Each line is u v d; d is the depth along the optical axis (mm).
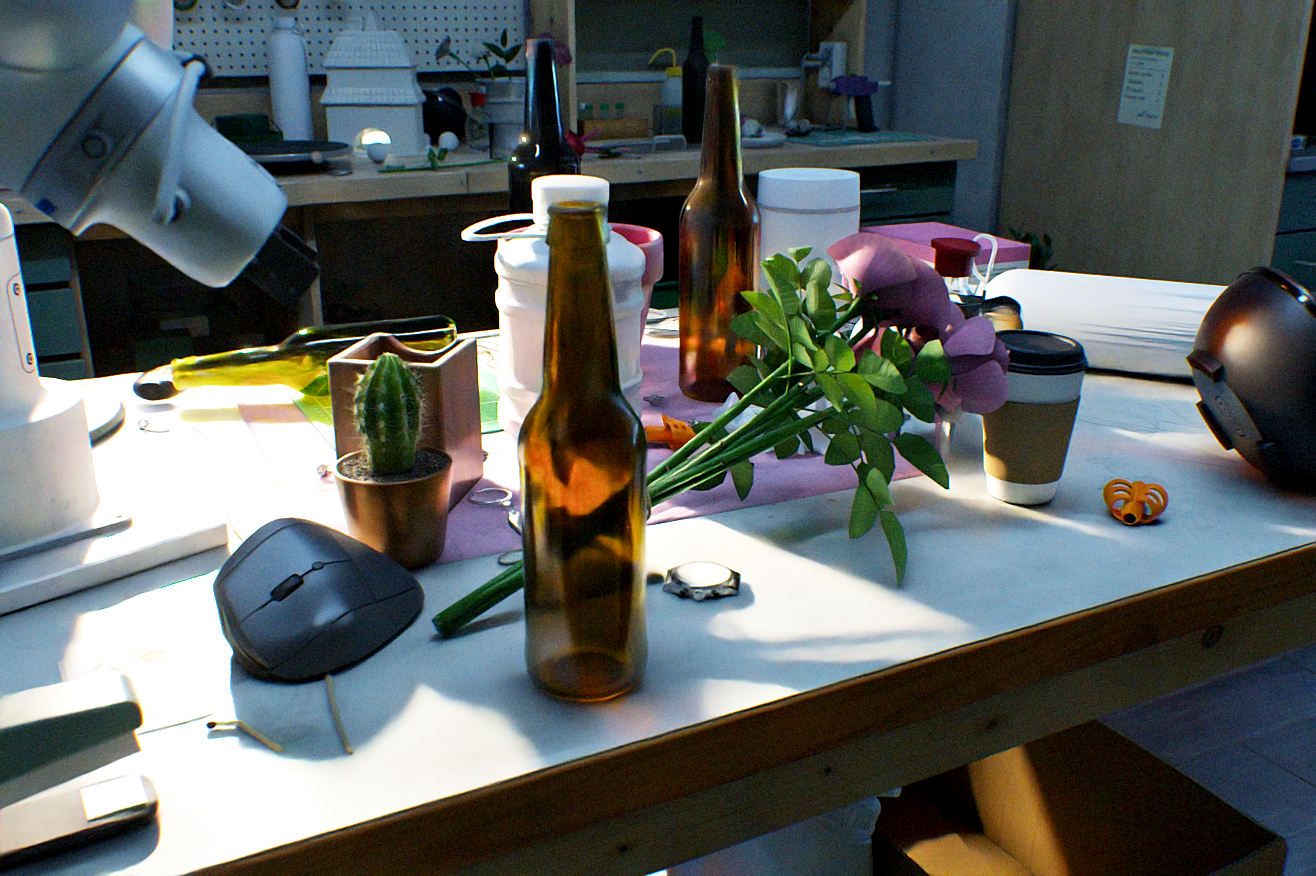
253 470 876
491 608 671
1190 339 1048
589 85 3173
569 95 2911
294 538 638
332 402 785
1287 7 2538
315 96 2864
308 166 2385
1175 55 2792
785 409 747
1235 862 1071
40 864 469
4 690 590
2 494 686
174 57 483
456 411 799
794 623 654
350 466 719
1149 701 2248
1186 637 823
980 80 3320
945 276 1021
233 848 478
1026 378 772
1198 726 2166
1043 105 3162
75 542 718
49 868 467
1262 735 2138
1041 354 768
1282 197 2648
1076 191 3110
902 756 724
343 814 498
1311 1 2506
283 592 614
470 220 3133
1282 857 1100
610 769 544
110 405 983
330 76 2633
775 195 1264
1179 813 1203
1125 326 1069
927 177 2992
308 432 955
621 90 3219
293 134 2701
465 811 514
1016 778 1409
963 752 749
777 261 752
